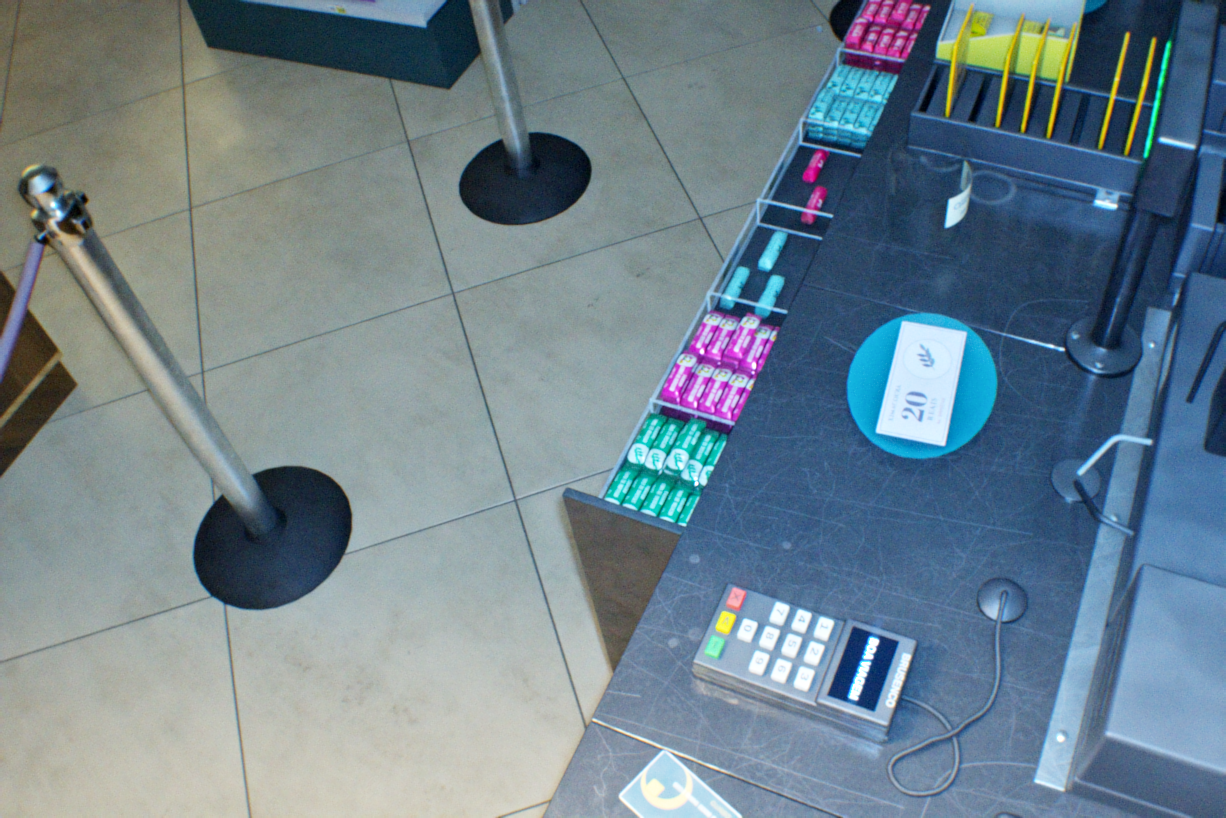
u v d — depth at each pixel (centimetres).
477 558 212.0
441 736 190.9
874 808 85.6
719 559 101.1
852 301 117.9
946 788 85.5
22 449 242.7
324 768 189.6
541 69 304.6
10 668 208.8
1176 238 116.1
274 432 237.2
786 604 94.2
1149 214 93.8
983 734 88.1
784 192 150.3
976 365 110.0
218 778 190.5
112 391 250.7
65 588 218.9
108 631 211.5
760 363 128.9
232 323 259.1
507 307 251.0
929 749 87.9
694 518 104.1
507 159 275.8
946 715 89.5
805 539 101.2
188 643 207.9
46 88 335.0
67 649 210.0
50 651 210.2
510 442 227.8
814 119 153.1
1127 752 74.8
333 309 257.5
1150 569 81.5
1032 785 84.9
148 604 214.3
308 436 235.3
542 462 223.8
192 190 292.0
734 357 129.0
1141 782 77.4
